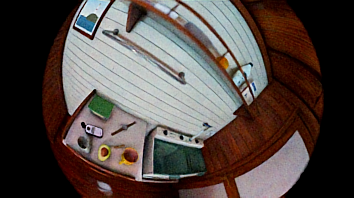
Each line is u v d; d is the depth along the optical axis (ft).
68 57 0.630
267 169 1.018
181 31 0.743
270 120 1.732
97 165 0.610
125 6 0.688
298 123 0.754
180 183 2.862
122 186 1.692
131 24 0.877
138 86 1.673
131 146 1.470
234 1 0.741
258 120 2.104
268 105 1.975
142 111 2.066
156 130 2.148
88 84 1.324
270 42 1.136
